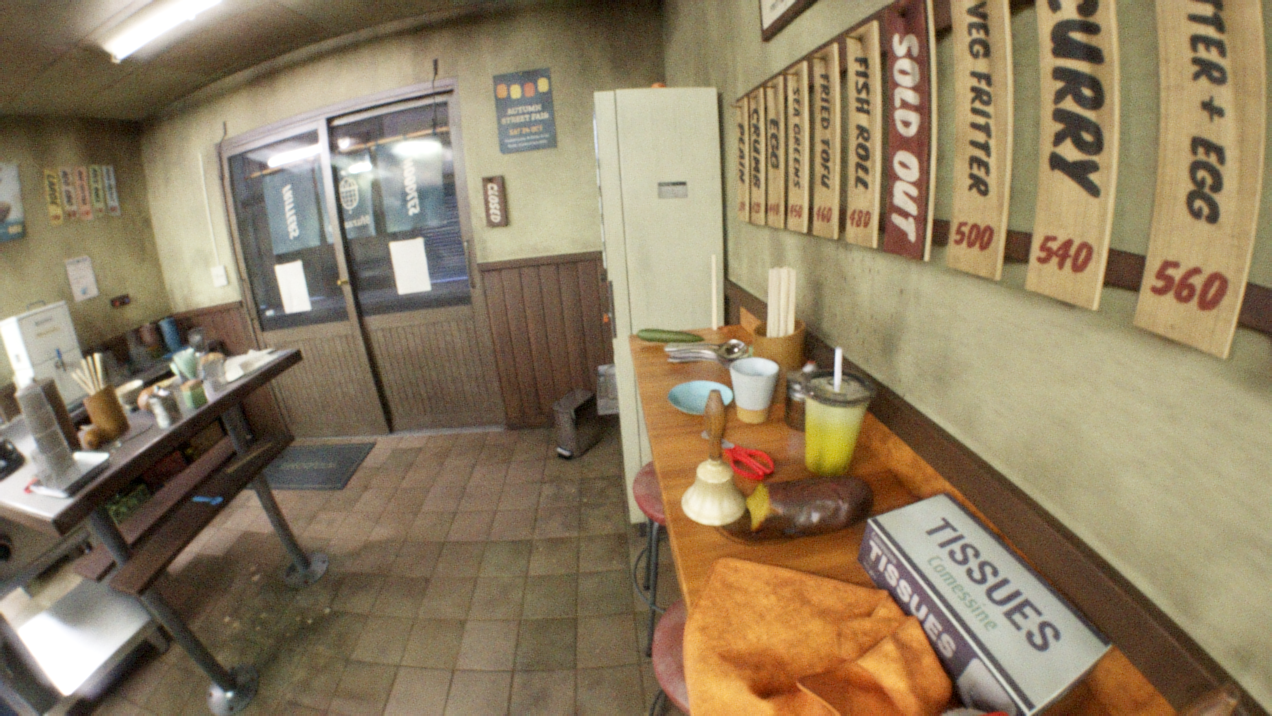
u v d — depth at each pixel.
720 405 0.453
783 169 0.768
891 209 0.450
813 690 0.238
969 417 0.391
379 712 0.876
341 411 2.394
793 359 0.712
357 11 1.501
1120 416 0.211
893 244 0.455
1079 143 0.205
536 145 2.012
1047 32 0.203
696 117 1.138
